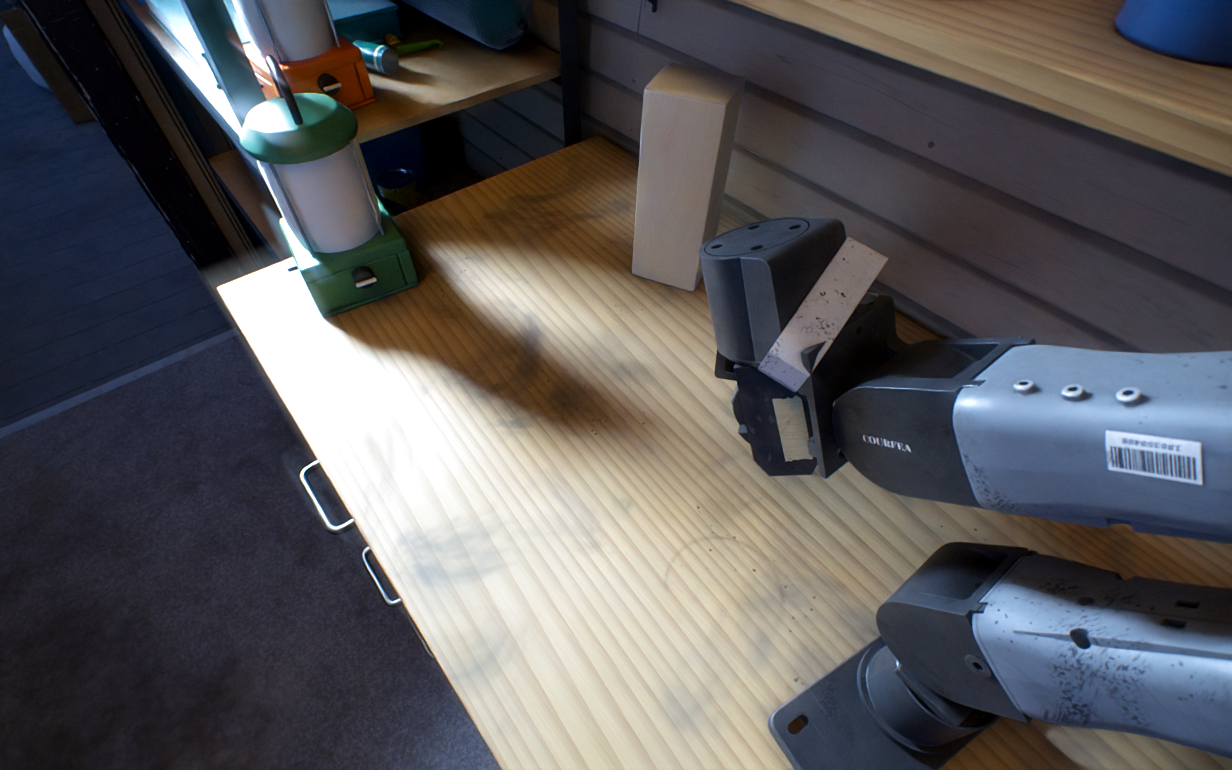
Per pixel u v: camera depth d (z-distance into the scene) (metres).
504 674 0.408
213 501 1.476
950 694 0.310
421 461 0.522
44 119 2.818
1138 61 0.284
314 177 0.544
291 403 0.566
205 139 1.359
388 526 0.482
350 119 0.552
